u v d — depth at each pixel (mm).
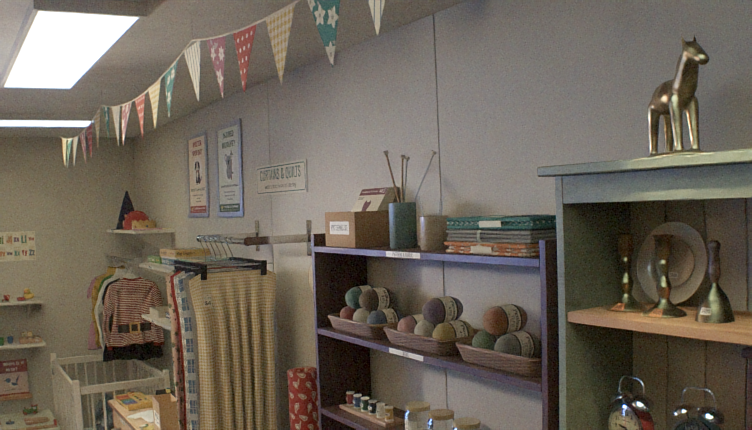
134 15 1871
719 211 1340
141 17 1892
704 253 1345
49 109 3640
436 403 2185
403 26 2270
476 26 1974
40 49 2178
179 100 3600
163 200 4583
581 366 1445
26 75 2562
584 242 1452
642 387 1505
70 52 2252
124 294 4365
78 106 3603
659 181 1221
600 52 1610
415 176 2244
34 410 4665
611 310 1398
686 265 1390
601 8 1600
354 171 2553
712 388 1356
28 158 4808
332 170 2687
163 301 4671
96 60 2399
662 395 1460
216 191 3706
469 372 1729
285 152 3022
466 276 2049
